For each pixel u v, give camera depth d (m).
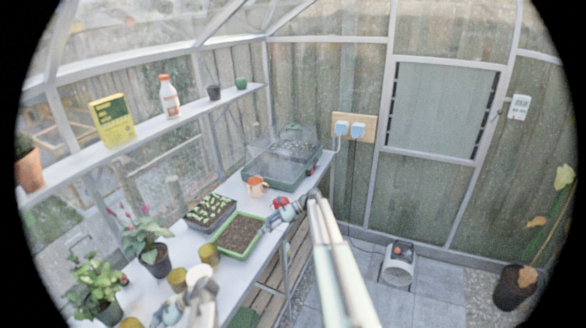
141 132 0.852
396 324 1.465
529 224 1.286
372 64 1.600
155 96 2.522
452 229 1.696
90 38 2.722
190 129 2.666
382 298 1.632
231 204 1.231
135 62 0.862
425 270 1.800
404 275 1.684
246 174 1.434
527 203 1.576
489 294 1.560
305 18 1.636
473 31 1.269
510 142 1.441
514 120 1.376
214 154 1.402
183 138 2.720
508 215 1.649
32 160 0.513
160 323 0.633
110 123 0.733
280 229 1.124
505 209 1.641
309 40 1.513
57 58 0.536
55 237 2.080
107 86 3.020
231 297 0.839
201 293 0.589
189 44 1.129
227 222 1.106
